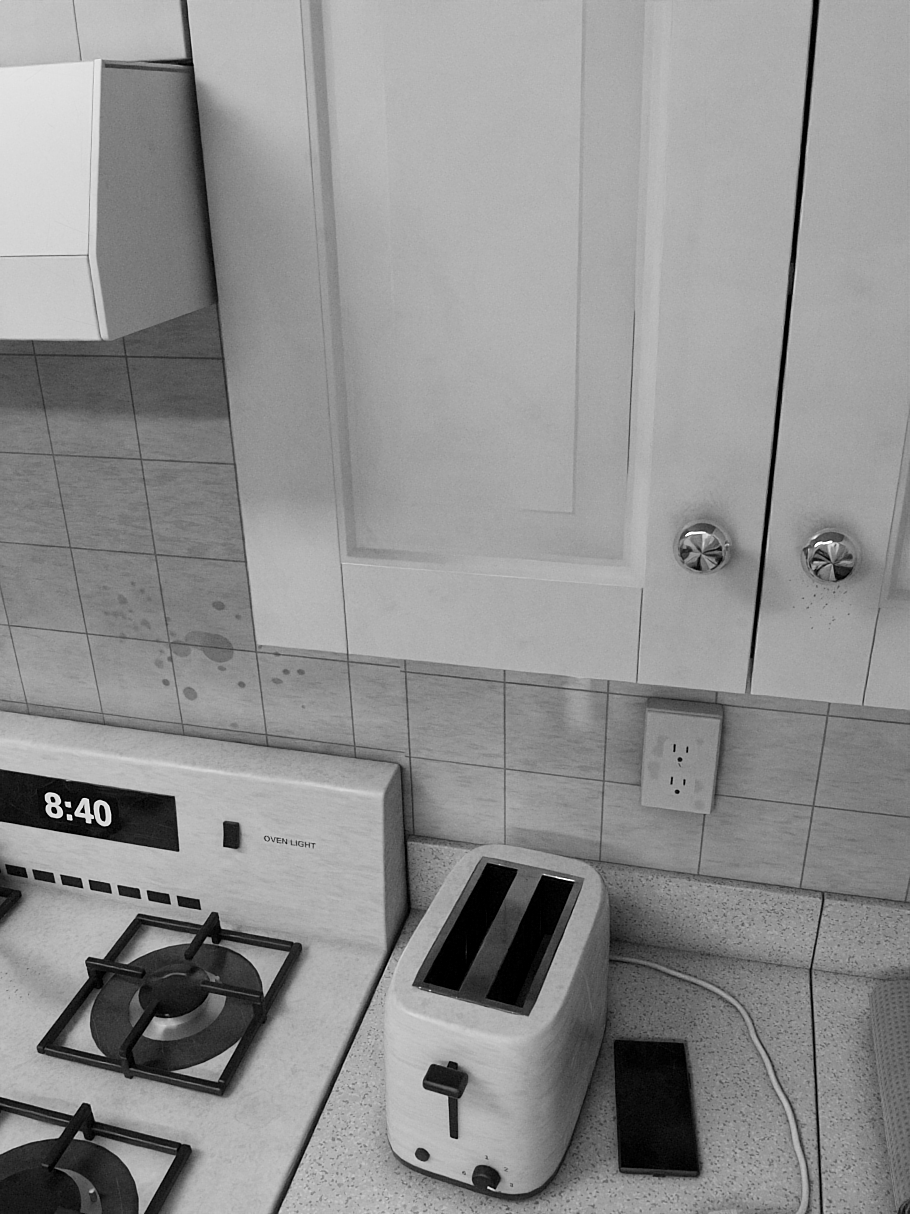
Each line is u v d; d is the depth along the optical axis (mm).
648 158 556
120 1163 923
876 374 565
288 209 609
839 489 597
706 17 514
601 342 601
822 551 583
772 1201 881
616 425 621
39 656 1236
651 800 1068
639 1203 885
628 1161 913
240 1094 993
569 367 608
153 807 1185
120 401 1062
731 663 660
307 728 1178
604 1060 1028
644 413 610
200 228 625
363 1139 951
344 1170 922
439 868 1201
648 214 567
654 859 1134
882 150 519
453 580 686
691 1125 945
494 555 679
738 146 535
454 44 550
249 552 716
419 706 1127
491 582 679
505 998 926
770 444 596
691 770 1041
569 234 577
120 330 553
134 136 547
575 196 567
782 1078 1000
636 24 529
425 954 907
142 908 1239
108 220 532
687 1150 921
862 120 515
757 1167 912
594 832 1139
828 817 1057
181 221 603
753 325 571
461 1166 883
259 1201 889
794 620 637
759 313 568
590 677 690
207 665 1177
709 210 552
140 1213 879
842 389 573
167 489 1092
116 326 549
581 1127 957
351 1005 1095
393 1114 898
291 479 684
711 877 1125
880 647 631
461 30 546
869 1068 1006
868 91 509
